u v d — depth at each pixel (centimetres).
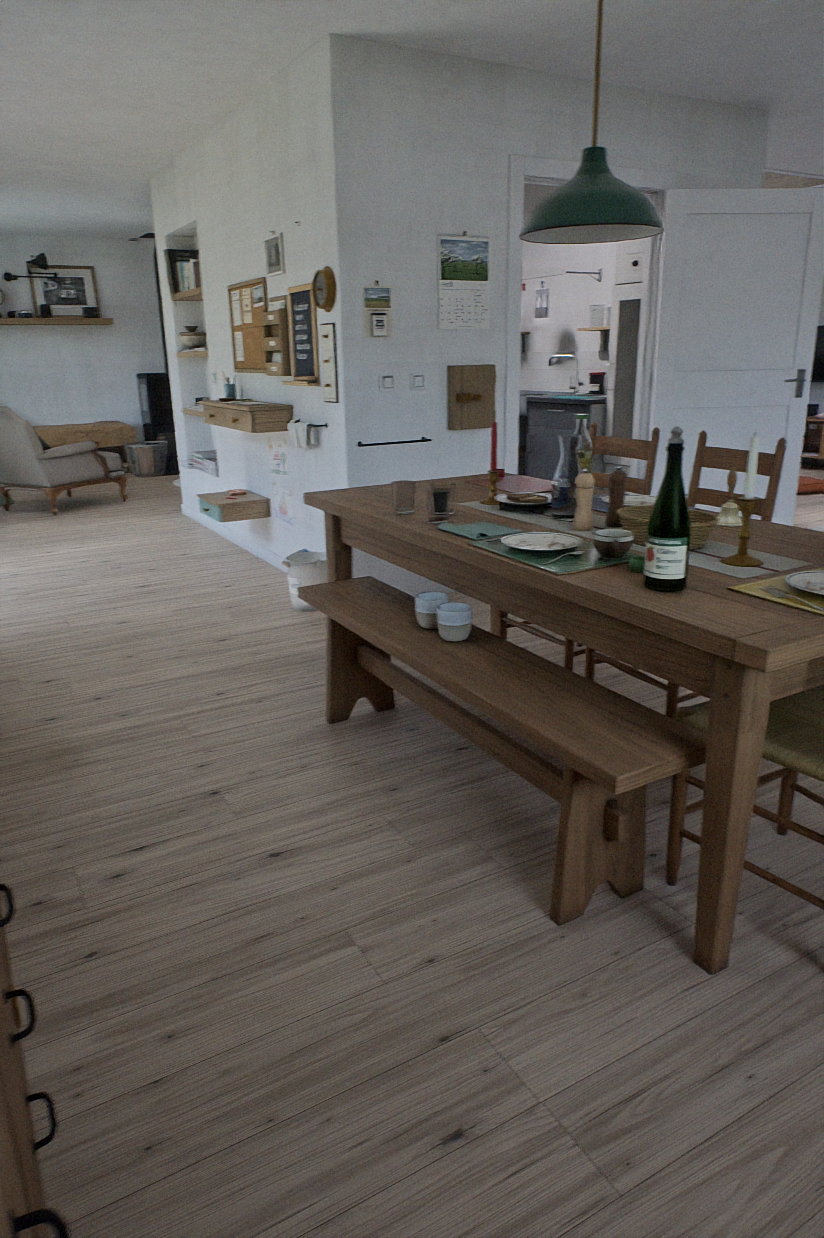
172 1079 147.1
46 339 900.4
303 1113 140.0
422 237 383.0
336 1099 142.5
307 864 208.5
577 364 593.9
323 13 320.3
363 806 234.7
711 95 435.0
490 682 202.2
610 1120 137.6
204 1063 150.3
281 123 393.7
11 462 676.9
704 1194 125.2
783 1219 121.4
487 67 377.4
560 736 173.1
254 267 454.8
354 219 365.0
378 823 226.0
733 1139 133.8
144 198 681.9
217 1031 157.4
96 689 322.0
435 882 200.3
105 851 215.8
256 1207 124.7
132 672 338.7
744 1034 154.2
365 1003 163.5
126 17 320.1
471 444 425.5
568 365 630.0
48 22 323.3
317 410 412.9
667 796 236.6
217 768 258.1
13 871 208.2
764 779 205.4
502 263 407.3
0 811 236.1
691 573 183.5
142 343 949.6
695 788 240.6
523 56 371.6
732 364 469.1
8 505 709.9
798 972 169.2
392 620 250.7
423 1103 141.4
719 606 159.6
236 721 291.2
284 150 395.8
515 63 380.4
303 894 196.9
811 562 190.6
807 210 446.4
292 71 374.4
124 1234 121.3
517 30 341.3
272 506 493.8
